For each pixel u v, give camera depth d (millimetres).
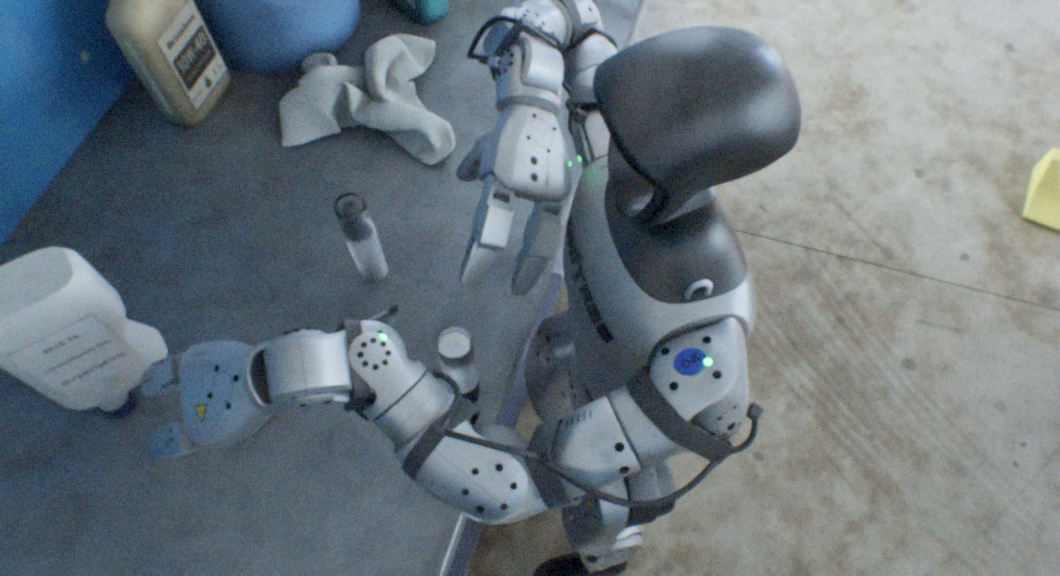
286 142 973
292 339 537
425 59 1057
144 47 856
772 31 2369
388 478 768
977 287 1924
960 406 1763
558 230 680
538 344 1088
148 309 855
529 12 695
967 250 1980
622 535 1035
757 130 462
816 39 2357
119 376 718
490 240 640
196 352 591
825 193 2060
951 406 1762
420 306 866
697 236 592
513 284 692
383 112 946
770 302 1887
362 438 788
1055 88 2278
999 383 1794
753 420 601
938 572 1578
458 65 1055
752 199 2044
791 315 1871
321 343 542
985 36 2383
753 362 1805
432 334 849
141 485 758
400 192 945
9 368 632
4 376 812
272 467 770
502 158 632
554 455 577
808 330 1851
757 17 2399
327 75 970
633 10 1119
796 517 1627
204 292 868
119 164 955
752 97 454
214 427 574
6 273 606
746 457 1690
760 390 1770
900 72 2295
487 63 691
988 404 1767
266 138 982
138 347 716
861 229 2004
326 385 536
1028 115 2221
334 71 974
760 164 485
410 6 1069
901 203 2050
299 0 958
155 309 856
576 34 767
